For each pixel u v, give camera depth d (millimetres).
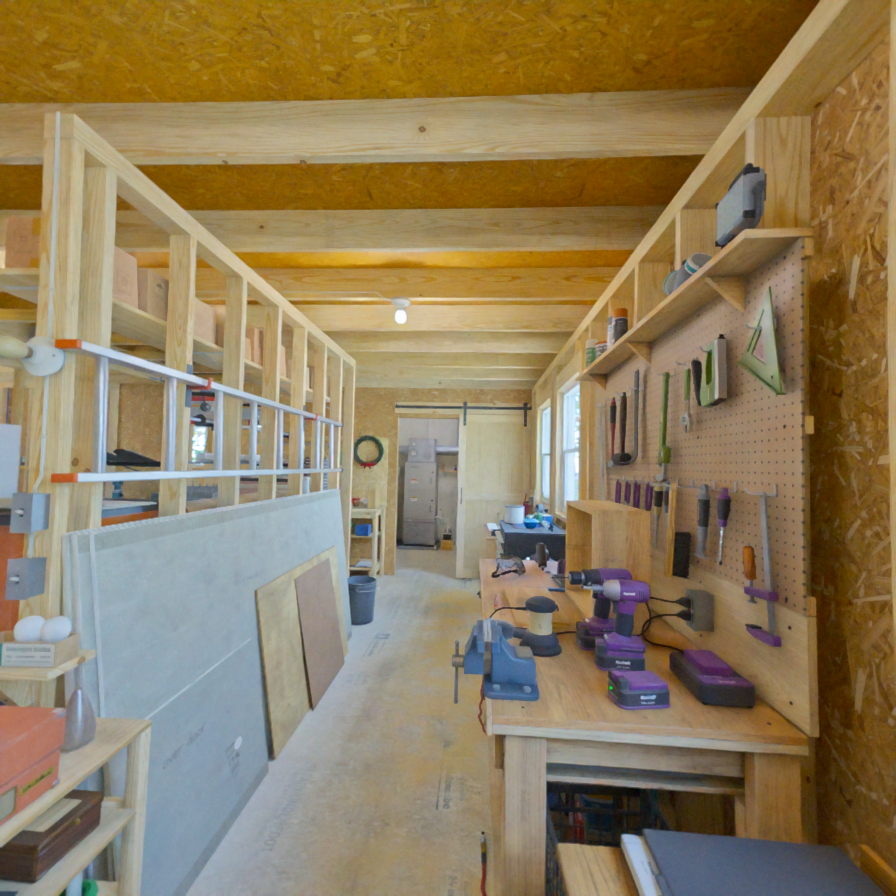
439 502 8158
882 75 967
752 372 1044
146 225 2130
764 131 1168
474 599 4738
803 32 1007
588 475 2758
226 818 1729
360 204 2031
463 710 2597
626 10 1162
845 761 1019
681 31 1215
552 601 1300
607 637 1204
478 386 5676
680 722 948
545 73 1345
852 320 1017
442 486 8166
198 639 1729
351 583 4131
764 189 1023
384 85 1398
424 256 2516
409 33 1232
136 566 1465
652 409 1716
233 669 1909
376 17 1192
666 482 1496
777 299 1020
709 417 1299
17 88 1465
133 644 1421
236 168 1810
